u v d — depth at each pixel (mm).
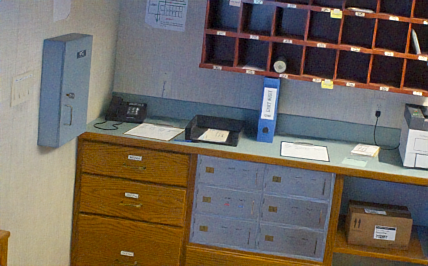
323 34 4092
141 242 3861
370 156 3862
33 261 3427
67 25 3456
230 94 4241
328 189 3689
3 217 3026
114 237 3878
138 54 4277
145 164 3779
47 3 3179
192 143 3765
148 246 3859
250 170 3729
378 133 4136
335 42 3961
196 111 4265
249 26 4144
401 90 3833
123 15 4248
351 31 4067
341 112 4167
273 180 3720
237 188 3756
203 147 3710
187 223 3826
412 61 4047
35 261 3452
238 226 3793
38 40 3141
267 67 3918
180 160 3748
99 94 4091
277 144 3929
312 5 3868
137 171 3792
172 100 4274
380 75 4087
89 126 3890
